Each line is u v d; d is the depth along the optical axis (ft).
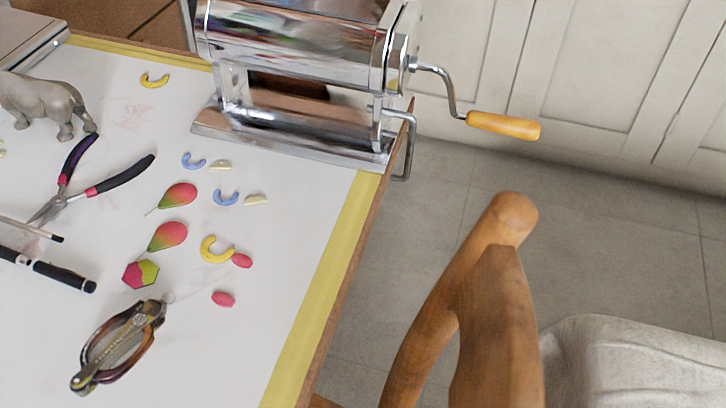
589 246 5.057
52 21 2.352
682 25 4.488
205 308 1.593
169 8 3.933
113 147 1.997
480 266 1.381
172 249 1.721
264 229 1.783
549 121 5.389
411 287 4.713
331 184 1.918
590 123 5.319
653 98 4.962
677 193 5.518
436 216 5.223
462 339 1.406
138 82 2.238
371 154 1.977
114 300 1.600
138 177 1.908
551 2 4.633
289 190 1.894
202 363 1.487
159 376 1.460
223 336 1.539
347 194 1.891
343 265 1.710
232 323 1.566
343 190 1.902
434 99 5.558
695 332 4.529
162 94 2.195
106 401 1.414
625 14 4.571
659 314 4.625
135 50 2.385
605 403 2.446
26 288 1.615
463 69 5.284
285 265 1.697
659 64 4.773
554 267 4.895
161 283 1.642
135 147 2.001
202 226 1.782
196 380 1.457
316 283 1.658
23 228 1.712
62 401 1.410
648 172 5.531
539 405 1.049
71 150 1.980
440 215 5.232
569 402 2.775
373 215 1.863
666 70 4.765
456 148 5.825
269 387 1.450
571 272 4.867
